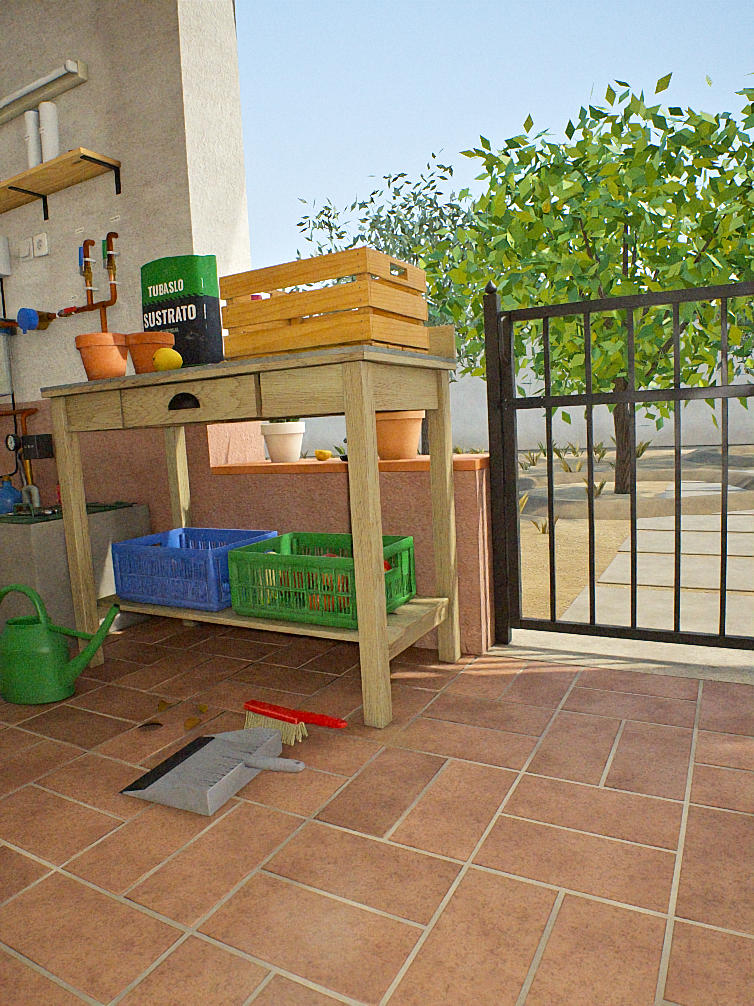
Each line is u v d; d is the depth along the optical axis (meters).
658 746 1.270
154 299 1.986
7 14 2.447
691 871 0.909
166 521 2.366
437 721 1.446
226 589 1.937
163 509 2.365
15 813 1.151
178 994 0.751
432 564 1.873
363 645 1.418
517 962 0.774
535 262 4.527
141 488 2.406
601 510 4.140
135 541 1.978
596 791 1.132
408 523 1.892
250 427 2.410
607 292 5.308
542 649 1.850
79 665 1.634
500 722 1.422
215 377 1.531
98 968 0.793
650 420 11.177
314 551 1.908
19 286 2.604
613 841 0.992
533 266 4.777
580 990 0.726
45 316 2.465
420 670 1.752
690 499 4.128
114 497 2.485
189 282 1.915
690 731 1.318
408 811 1.115
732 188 3.986
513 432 1.815
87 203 2.353
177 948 0.824
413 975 0.766
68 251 2.435
